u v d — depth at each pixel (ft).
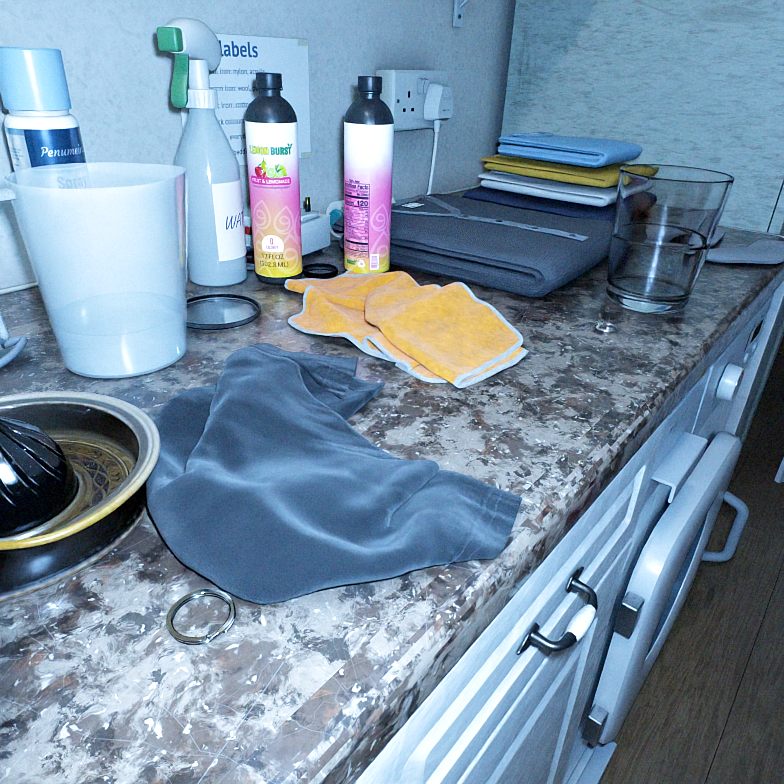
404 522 1.092
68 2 1.987
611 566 1.929
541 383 1.654
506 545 1.096
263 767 0.739
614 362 1.788
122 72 2.186
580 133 3.804
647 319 2.104
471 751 1.311
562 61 3.723
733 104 3.260
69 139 1.733
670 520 2.629
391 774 0.973
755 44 3.114
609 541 1.825
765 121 3.199
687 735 3.950
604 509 1.558
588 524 1.474
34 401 1.277
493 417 1.487
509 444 1.384
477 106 3.919
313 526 1.037
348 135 2.127
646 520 2.483
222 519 0.987
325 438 1.330
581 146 3.009
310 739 0.772
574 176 2.963
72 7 2.001
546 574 1.319
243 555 0.956
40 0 1.927
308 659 0.874
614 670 2.729
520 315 2.094
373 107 2.077
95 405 1.272
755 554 5.457
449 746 1.179
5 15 1.870
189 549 0.982
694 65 3.308
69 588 0.972
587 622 1.399
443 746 1.148
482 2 3.621
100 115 2.175
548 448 1.375
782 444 7.092
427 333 1.768
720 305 2.256
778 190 3.267
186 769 0.734
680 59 3.339
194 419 1.323
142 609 0.941
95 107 2.154
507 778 1.721
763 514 5.955
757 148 3.261
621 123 3.637
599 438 1.420
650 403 1.590
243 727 0.782
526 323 2.031
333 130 3.043
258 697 0.819
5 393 1.504
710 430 3.159
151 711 0.797
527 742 1.778
